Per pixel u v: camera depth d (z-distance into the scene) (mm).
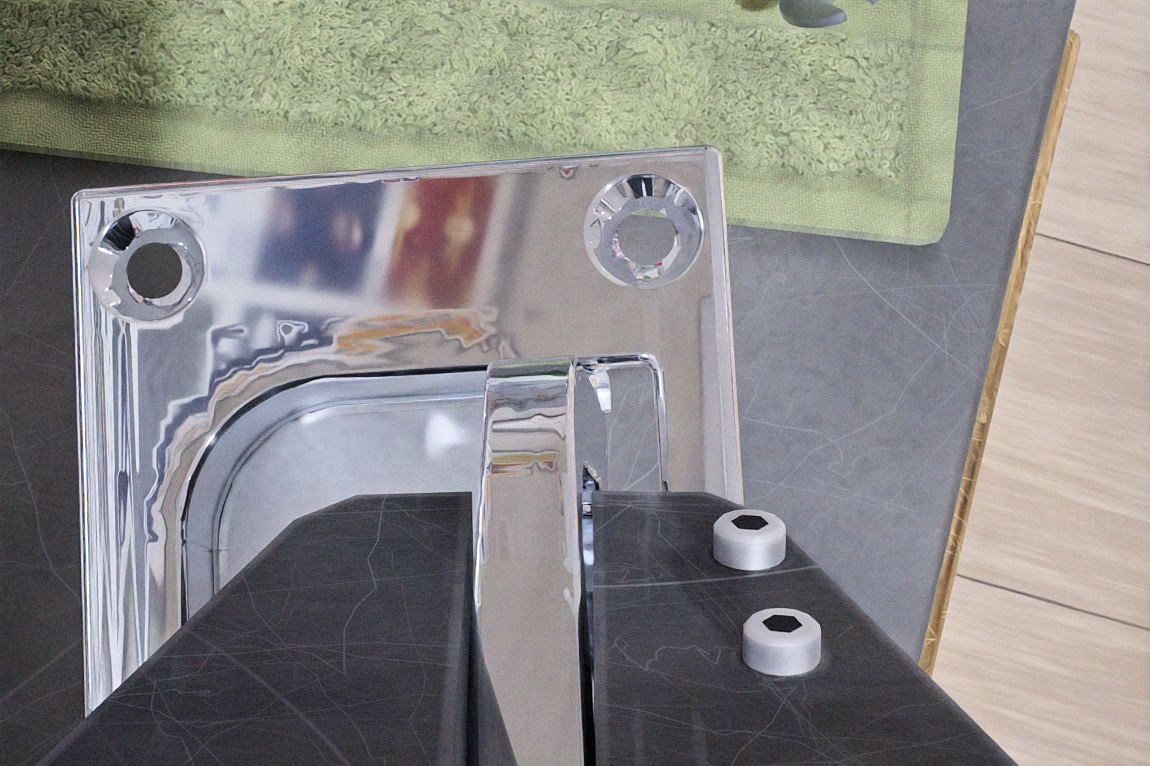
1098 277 1493
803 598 226
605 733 206
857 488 513
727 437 257
